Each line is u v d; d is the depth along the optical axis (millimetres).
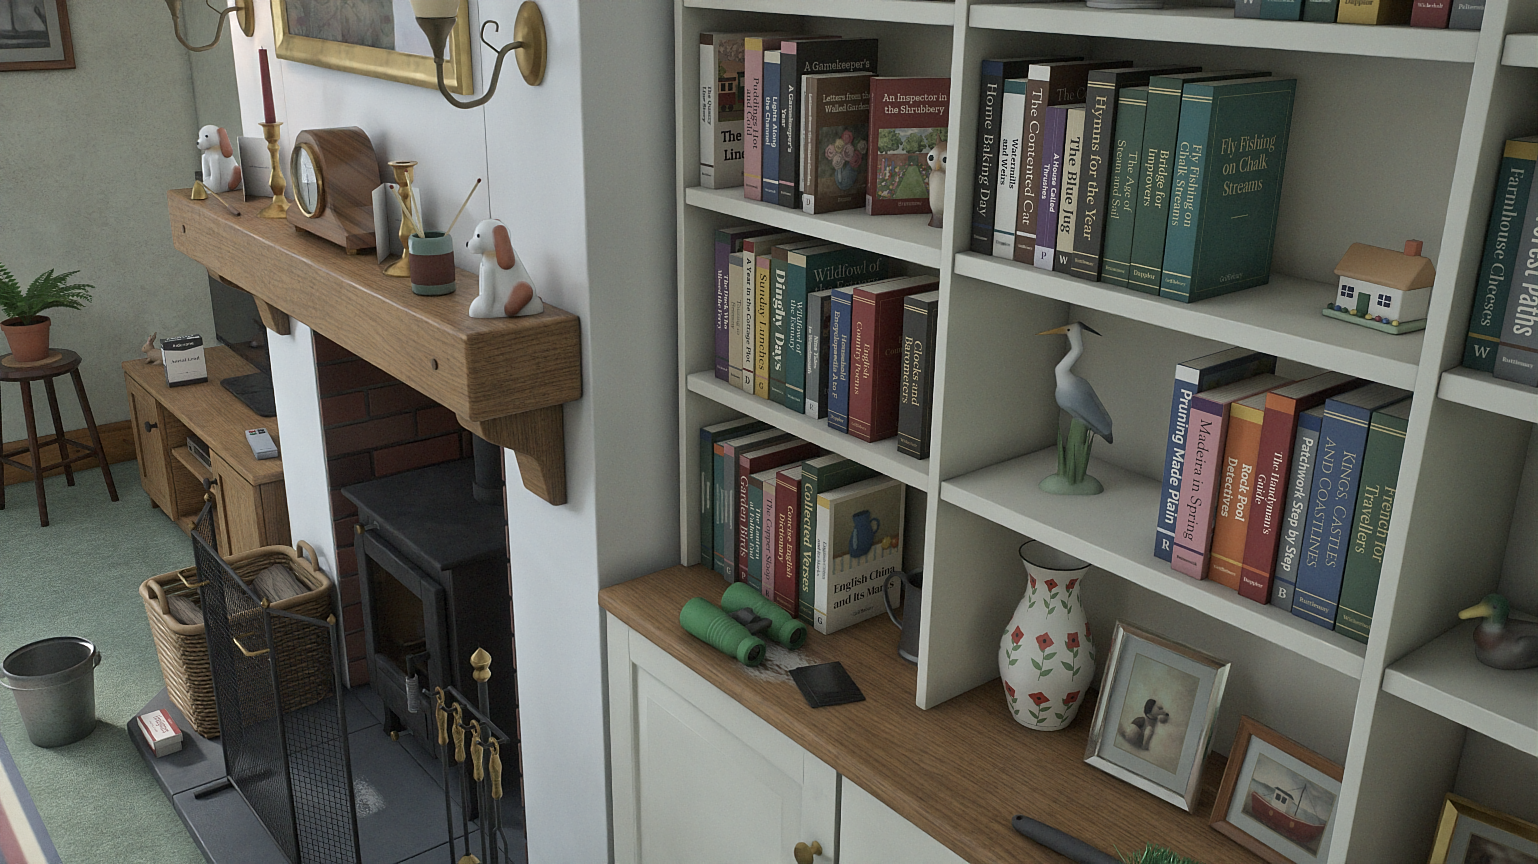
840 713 1785
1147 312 1386
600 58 1892
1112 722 1658
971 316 1635
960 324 1627
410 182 2134
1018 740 1729
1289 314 1335
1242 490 1373
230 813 2807
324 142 2372
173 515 4118
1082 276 1466
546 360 1997
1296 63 1439
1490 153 1105
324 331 2354
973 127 1548
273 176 2683
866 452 1786
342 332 2285
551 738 2409
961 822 1566
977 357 1663
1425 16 1134
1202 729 1574
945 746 1715
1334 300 1391
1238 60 1492
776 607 1967
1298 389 1329
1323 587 1321
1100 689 1664
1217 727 1701
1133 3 1425
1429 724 1368
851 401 1820
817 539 1955
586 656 2232
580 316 2017
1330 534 1303
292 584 3229
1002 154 1528
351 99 2533
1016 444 1759
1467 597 1338
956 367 1644
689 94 1950
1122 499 1634
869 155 1786
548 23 1918
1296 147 1459
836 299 1799
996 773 1660
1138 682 1634
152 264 4684
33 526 4256
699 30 1931
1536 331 1109
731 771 1941
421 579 2656
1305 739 1602
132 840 2783
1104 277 1449
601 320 2014
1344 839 1325
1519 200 1108
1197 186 1334
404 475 2973
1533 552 1348
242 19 2859
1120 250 1425
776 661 1912
